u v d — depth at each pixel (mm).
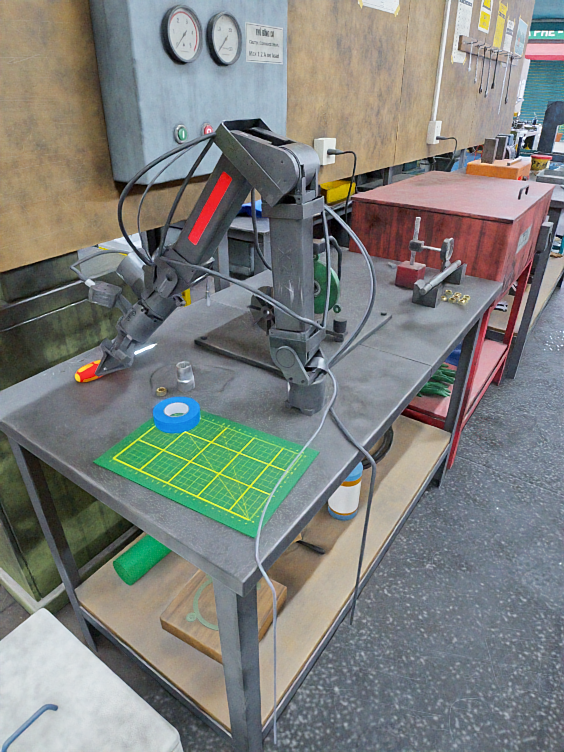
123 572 1085
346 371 902
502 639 1207
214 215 683
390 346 990
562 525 1533
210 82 890
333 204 1731
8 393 833
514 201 1502
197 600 1024
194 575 1080
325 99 1389
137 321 823
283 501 619
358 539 1225
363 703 1080
